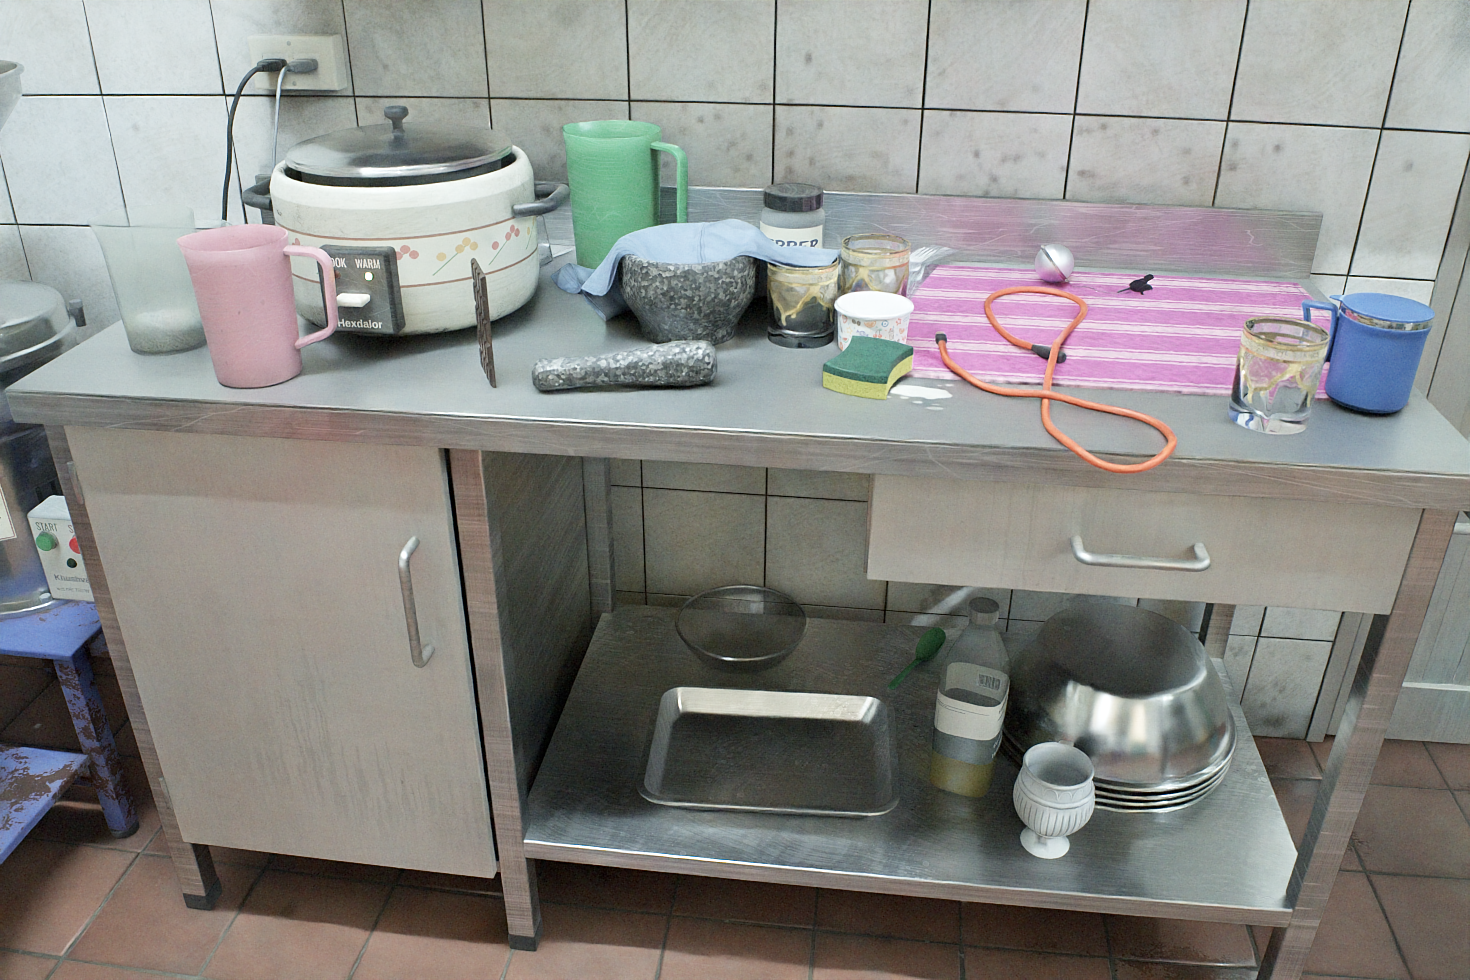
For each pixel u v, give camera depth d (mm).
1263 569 1151
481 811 1439
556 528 1687
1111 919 1620
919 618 1942
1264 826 1498
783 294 1303
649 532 1933
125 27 1655
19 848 1719
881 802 1527
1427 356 1629
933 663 1815
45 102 1722
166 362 1294
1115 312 1438
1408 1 1430
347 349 1328
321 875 1690
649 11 1558
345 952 1564
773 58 1567
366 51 1629
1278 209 1569
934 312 1433
